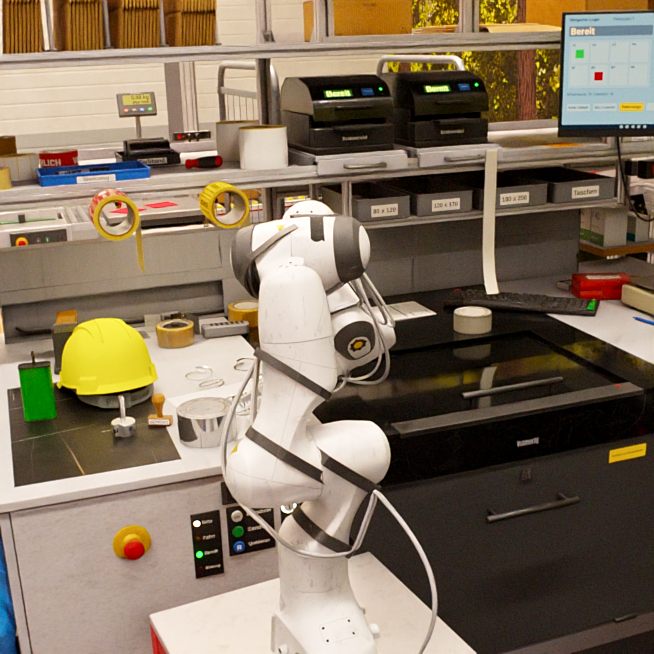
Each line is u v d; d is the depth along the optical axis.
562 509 2.096
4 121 6.226
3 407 2.093
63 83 6.287
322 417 1.983
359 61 6.948
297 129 2.468
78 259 2.547
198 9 2.130
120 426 1.905
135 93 5.755
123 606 1.789
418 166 2.416
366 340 1.791
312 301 1.338
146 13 2.099
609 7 2.625
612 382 2.158
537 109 5.179
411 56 3.597
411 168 2.412
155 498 1.749
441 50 2.350
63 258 2.533
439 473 1.949
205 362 2.349
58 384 2.165
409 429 1.908
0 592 1.828
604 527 2.155
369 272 2.856
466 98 2.461
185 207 5.624
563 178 2.899
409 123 2.459
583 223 3.169
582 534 2.138
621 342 2.396
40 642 1.750
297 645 1.416
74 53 2.059
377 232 2.829
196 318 2.558
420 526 1.975
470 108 2.469
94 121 6.424
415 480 1.934
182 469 1.759
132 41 2.106
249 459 1.338
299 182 2.319
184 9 2.120
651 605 2.281
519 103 5.348
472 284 2.991
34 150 6.342
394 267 2.880
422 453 1.921
